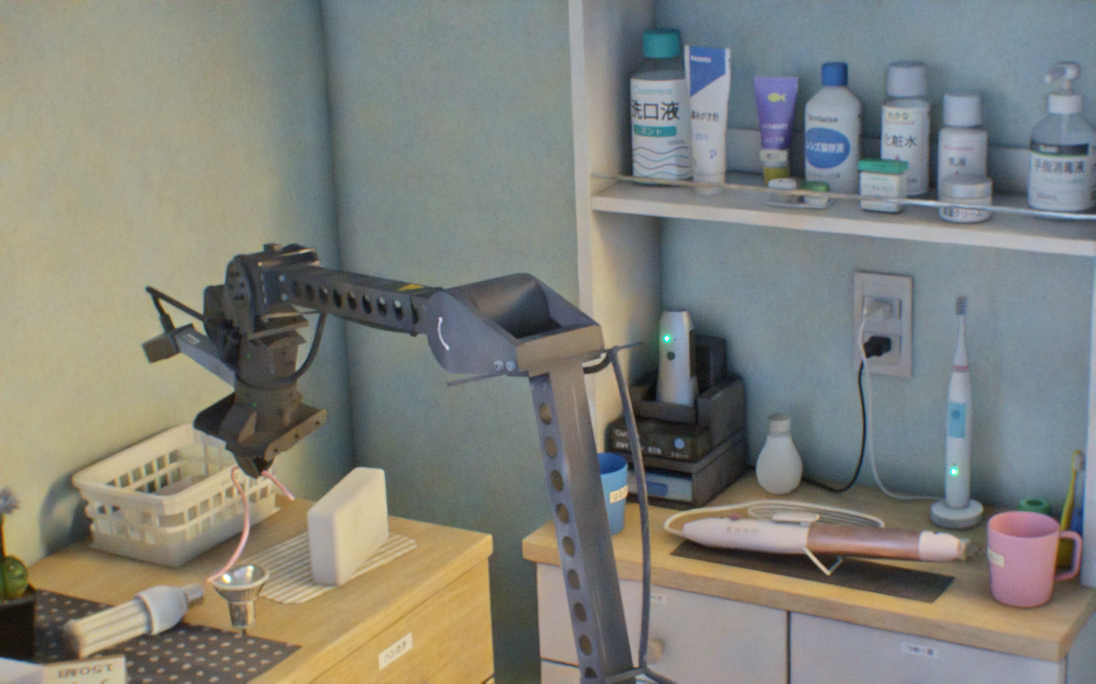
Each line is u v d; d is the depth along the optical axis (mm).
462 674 2353
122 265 2415
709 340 2493
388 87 2689
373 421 2867
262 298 1899
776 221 2249
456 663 2338
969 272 2349
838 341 2460
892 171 2200
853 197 2200
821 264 2442
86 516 2411
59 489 2364
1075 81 2222
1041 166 2152
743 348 2530
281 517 2440
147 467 2499
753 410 2548
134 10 2381
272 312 1973
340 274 1833
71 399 2364
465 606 2341
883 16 2312
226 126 2557
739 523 2287
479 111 2627
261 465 2035
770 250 2471
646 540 1571
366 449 2888
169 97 2454
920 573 2230
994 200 2261
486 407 2759
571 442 1551
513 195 2638
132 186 2414
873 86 2343
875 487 2492
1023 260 2312
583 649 1594
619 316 2466
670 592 2300
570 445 1551
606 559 1570
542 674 2429
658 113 2362
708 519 2312
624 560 2307
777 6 2375
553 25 2534
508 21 2566
